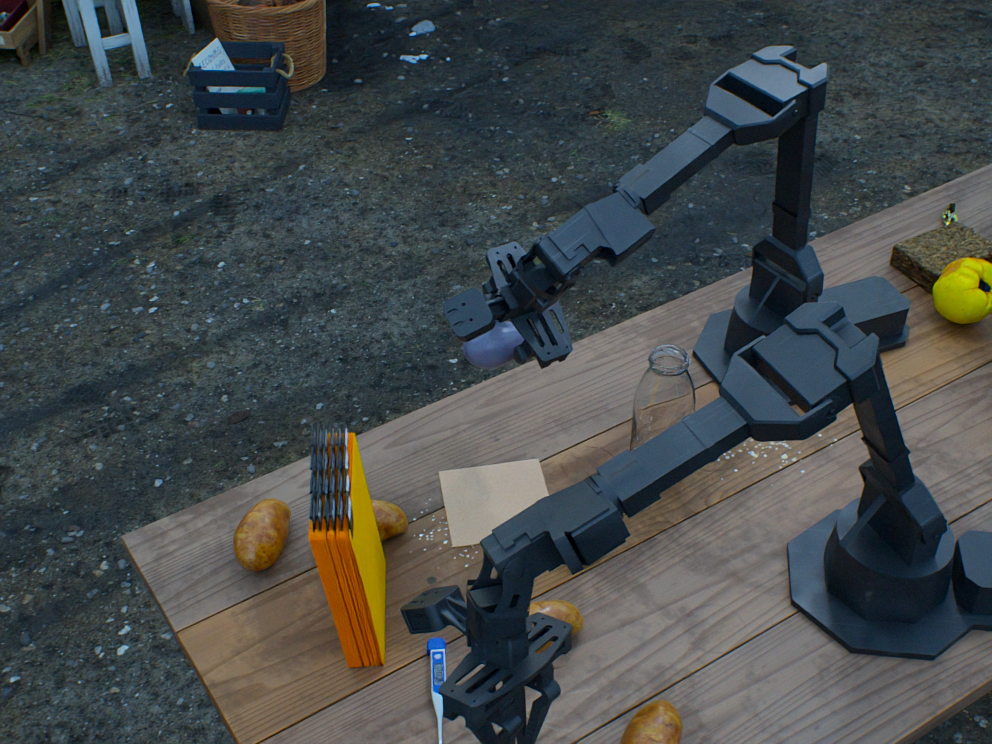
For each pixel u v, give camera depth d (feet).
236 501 4.938
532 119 12.261
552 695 3.702
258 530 4.585
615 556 4.721
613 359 5.581
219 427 8.945
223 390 9.249
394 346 9.624
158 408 9.103
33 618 7.668
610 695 4.240
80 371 9.423
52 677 7.340
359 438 5.206
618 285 10.197
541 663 3.600
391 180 11.435
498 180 11.423
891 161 11.601
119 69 13.077
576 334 9.719
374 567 4.357
